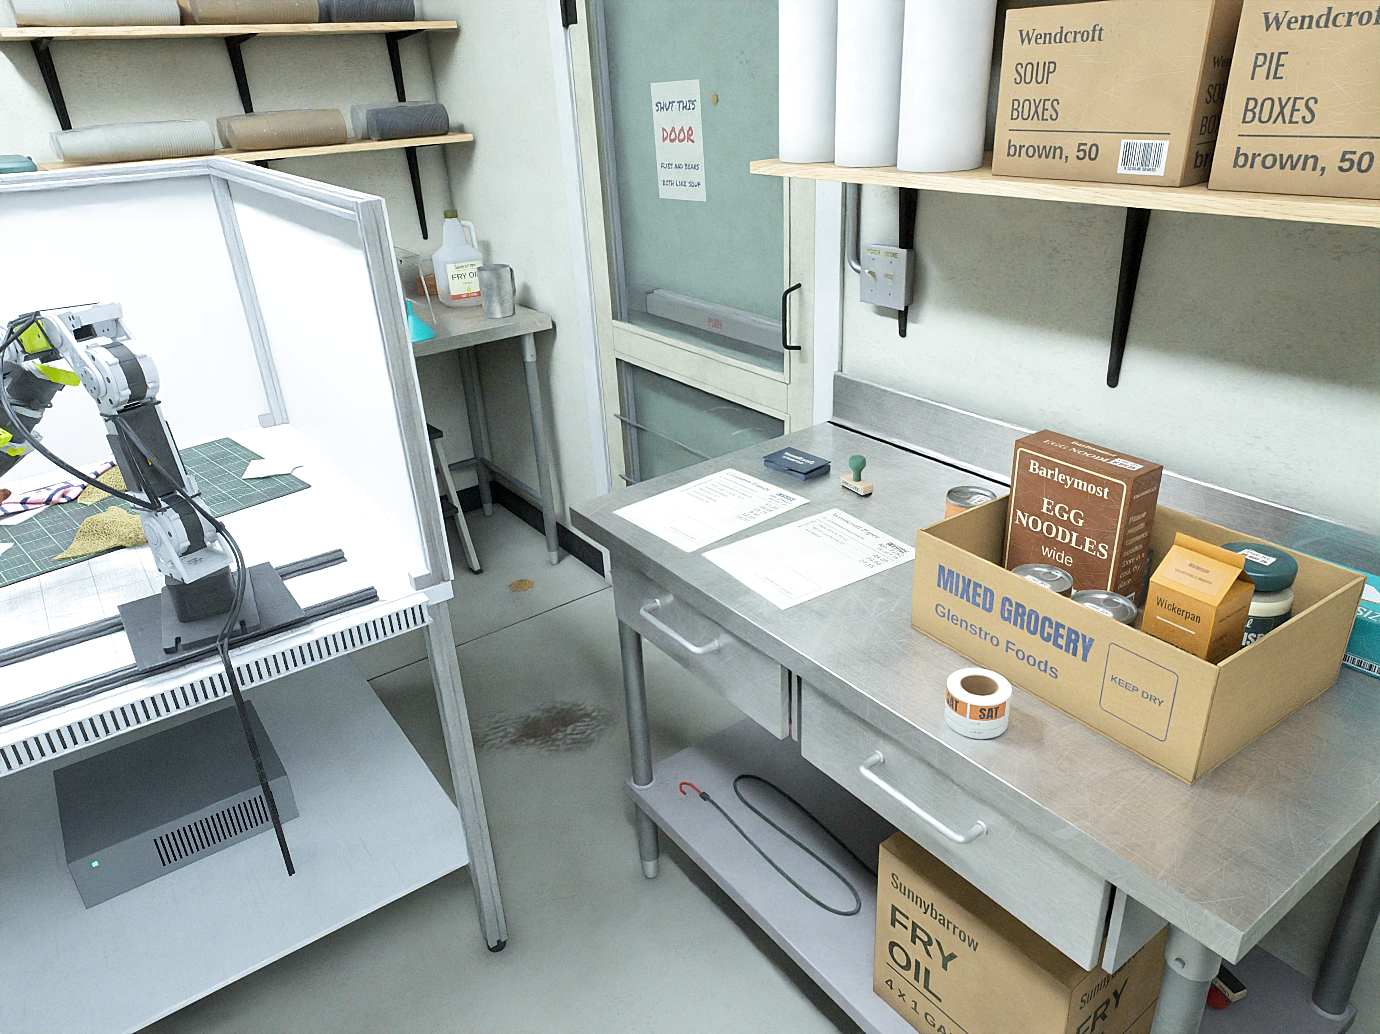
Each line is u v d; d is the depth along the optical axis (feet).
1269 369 4.492
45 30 7.944
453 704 5.596
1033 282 5.351
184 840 6.195
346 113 10.349
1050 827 3.307
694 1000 6.047
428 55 10.646
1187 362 4.789
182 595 4.676
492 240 10.748
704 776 6.628
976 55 4.384
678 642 4.899
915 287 6.038
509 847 7.291
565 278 9.653
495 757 8.240
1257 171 3.505
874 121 4.818
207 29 8.571
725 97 7.469
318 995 6.227
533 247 10.009
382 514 6.059
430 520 5.069
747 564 4.945
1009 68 4.167
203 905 5.962
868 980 5.137
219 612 4.787
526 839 7.356
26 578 5.493
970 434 5.852
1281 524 4.521
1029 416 5.634
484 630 10.096
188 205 6.922
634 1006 6.030
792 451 6.150
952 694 3.635
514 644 9.823
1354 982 4.770
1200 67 3.563
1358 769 3.405
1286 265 4.308
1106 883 3.247
